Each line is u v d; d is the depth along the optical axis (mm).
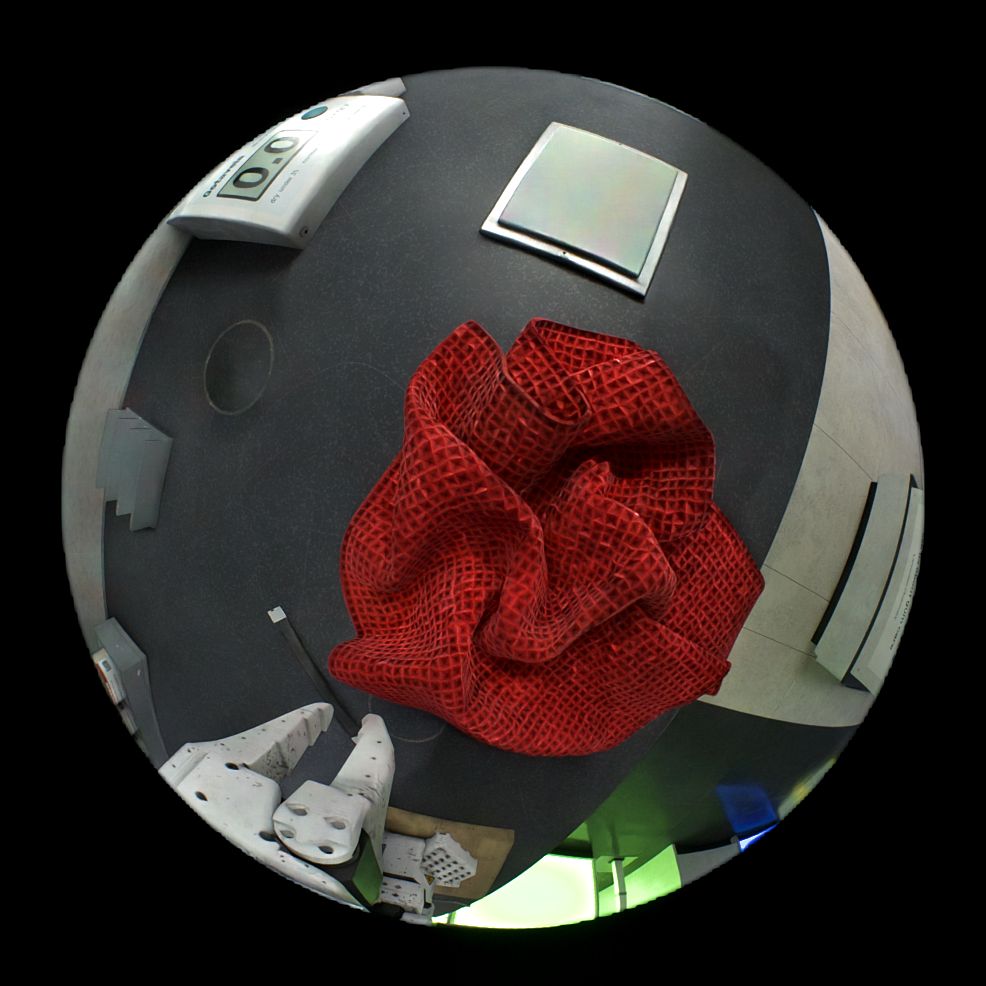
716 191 190
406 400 188
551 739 209
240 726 254
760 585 216
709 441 180
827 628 1042
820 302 192
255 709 250
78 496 194
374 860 71
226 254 215
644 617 203
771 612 1129
